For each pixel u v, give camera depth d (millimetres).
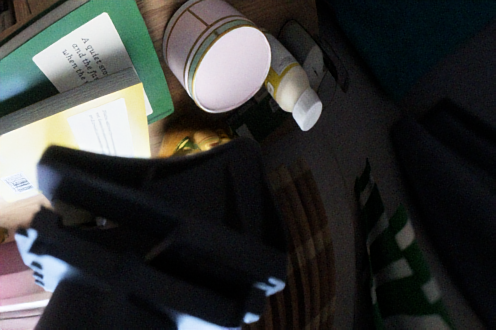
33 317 547
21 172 276
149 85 214
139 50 186
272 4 140
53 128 225
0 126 238
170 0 174
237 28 131
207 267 66
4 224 517
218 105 199
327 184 217
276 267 51
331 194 203
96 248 78
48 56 193
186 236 64
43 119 216
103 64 198
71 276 85
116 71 203
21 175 280
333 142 214
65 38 180
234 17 134
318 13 211
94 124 222
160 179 94
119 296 67
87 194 84
